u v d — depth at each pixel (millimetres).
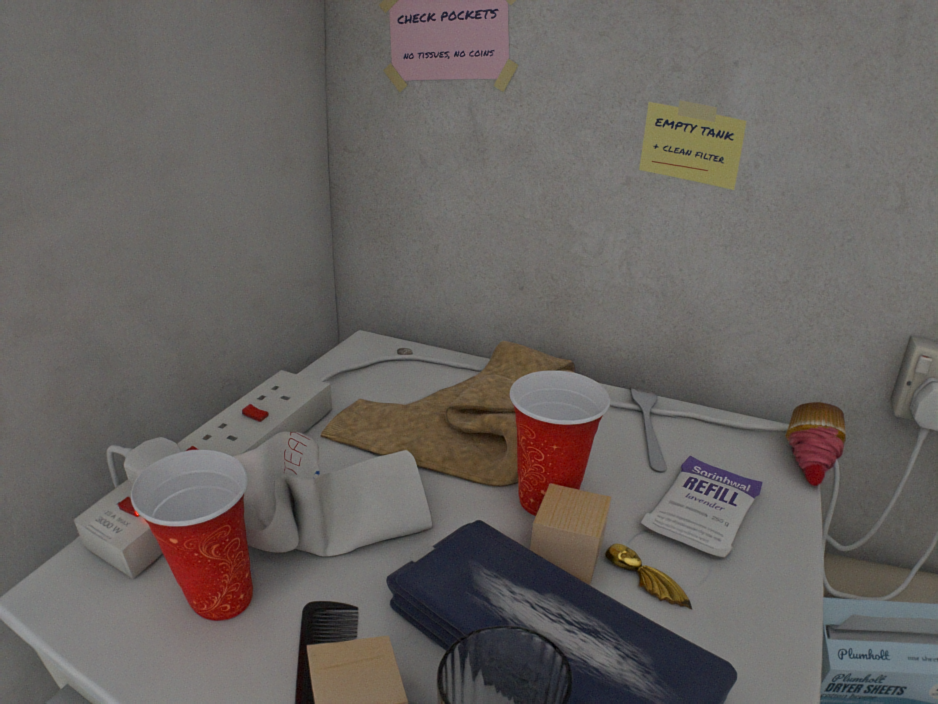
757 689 368
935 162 524
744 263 659
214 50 588
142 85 518
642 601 450
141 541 446
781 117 581
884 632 546
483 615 387
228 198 665
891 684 495
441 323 853
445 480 581
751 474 588
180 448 552
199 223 634
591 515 466
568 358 797
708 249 670
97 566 451
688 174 646
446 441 616
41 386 486
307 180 787
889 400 641
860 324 626
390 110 757
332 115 792
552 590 407
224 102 623
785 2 529
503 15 653
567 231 730
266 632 414
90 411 544
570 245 736
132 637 393
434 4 677
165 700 351
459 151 744
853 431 674
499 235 768
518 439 519
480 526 463
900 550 699
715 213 651
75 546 467
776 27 544
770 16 542
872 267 597
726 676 337
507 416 622
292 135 739
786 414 704
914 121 519
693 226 667
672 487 559
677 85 613
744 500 535
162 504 412
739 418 680
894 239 575
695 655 352
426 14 686
